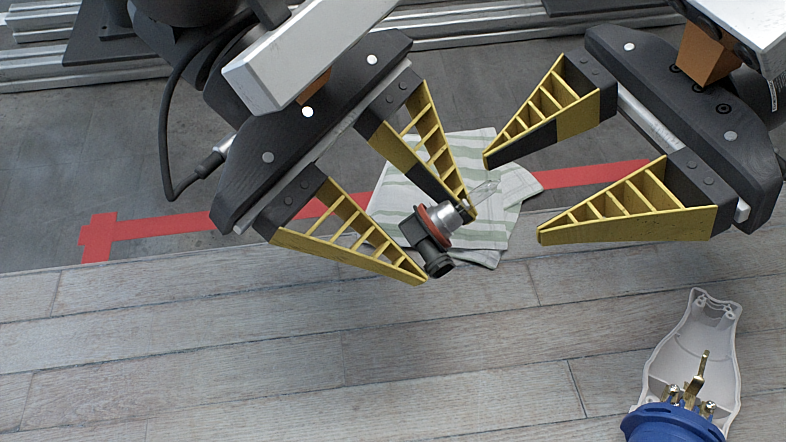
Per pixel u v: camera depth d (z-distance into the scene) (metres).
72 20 0.670
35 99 0.621
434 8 0.646
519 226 0.498
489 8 0.644
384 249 0.333
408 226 0.348
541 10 0.637
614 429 0.393
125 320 0.455
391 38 0.356
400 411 0.405
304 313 0.454
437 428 0.397
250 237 0.502
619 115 0.579
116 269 0.484
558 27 0.650
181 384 0.422
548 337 0.435
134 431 0.402
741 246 0.479
